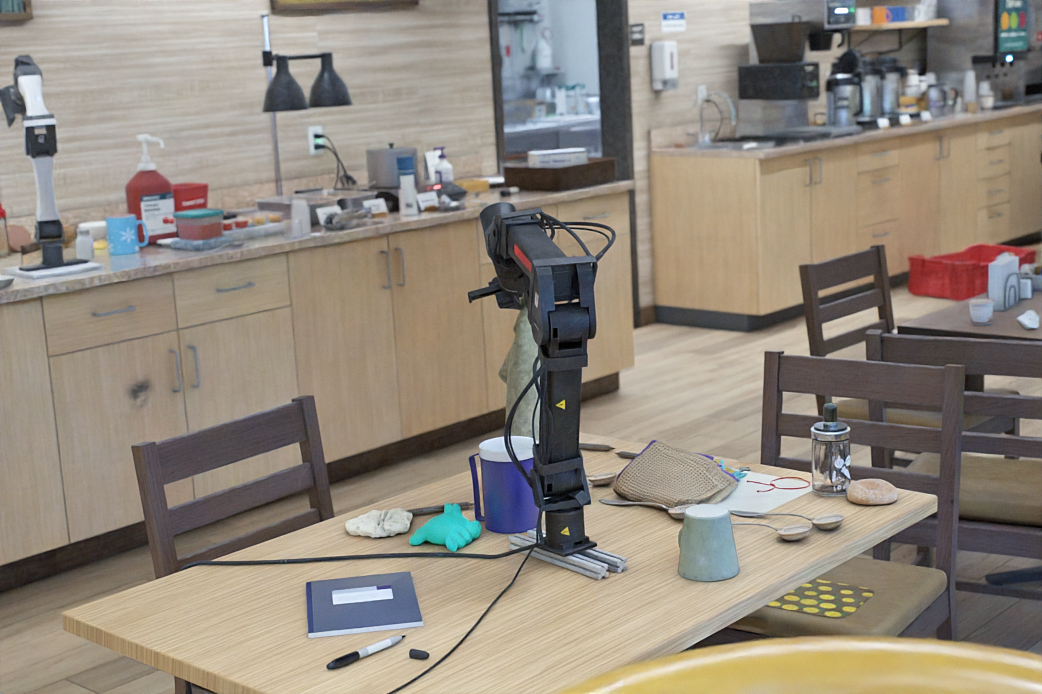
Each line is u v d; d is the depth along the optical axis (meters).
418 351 5.661
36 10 5.349
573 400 2.338
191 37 5.830
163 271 4.778
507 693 1.949
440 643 2.119
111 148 5.620
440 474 5.577
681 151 7.817
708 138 8.021
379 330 5.507
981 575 4.321
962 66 9.632
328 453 5.384
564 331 2.276
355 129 6.475
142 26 5.668
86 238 4.941
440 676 2.011
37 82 4.685
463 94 6.927
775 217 7.677
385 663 2.061
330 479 5.517
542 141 10.581
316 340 5.295
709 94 7.903
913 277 8.517
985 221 9.385
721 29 8.327
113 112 5.612
